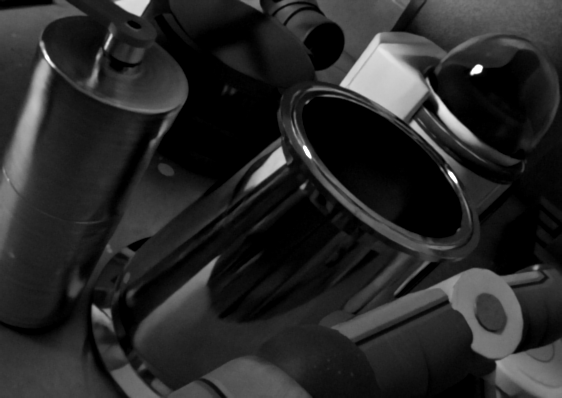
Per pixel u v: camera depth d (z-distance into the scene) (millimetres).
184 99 183
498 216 588
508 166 285
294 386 77
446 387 95
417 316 93
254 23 413
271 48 398
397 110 282
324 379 80
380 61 280
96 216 195
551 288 111
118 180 186
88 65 167
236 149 369
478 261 493
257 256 203
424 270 349
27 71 345
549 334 109
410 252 181
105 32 185
